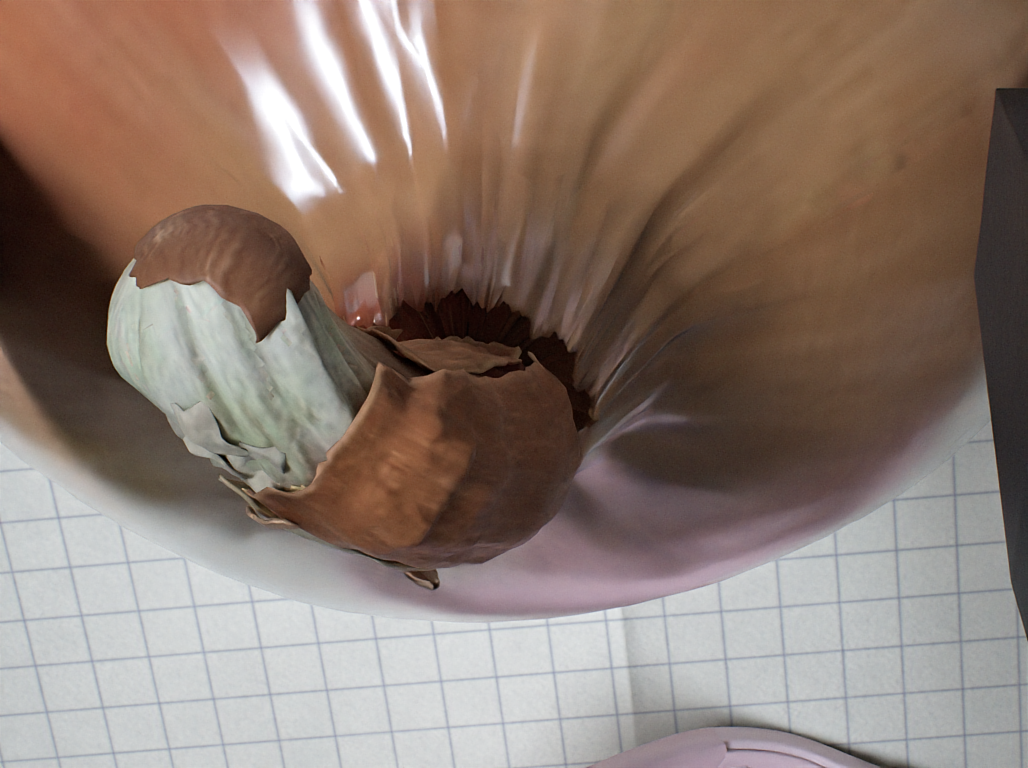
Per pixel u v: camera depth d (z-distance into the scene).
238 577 0.145
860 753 0.247
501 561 0.132
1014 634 0.239
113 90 0.119
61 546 0.238
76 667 0.244
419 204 0.114
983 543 0.235
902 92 0.121
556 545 0.130
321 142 0.115
